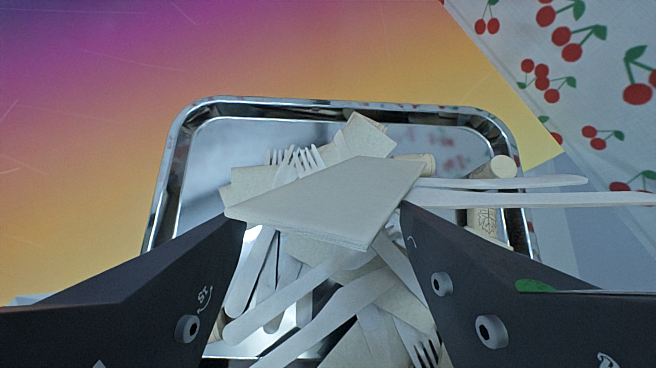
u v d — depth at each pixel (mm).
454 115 287
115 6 335
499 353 56
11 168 266
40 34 318
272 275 238
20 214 253
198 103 276
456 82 317
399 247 213
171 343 64
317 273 211
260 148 281
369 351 205
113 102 293
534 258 239
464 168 282
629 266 257
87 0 336
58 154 272
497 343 53
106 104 292
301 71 314
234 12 338
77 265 241
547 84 280
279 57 319
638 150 236
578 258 258
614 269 256
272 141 284
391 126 295
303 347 202
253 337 227
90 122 285
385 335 205
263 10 341
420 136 292
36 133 279
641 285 252
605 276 254
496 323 54
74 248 245
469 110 285
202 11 337
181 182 265
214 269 81
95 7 333
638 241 265
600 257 259
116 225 253
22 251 243
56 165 269
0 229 248
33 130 280
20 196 258
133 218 255
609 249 262
